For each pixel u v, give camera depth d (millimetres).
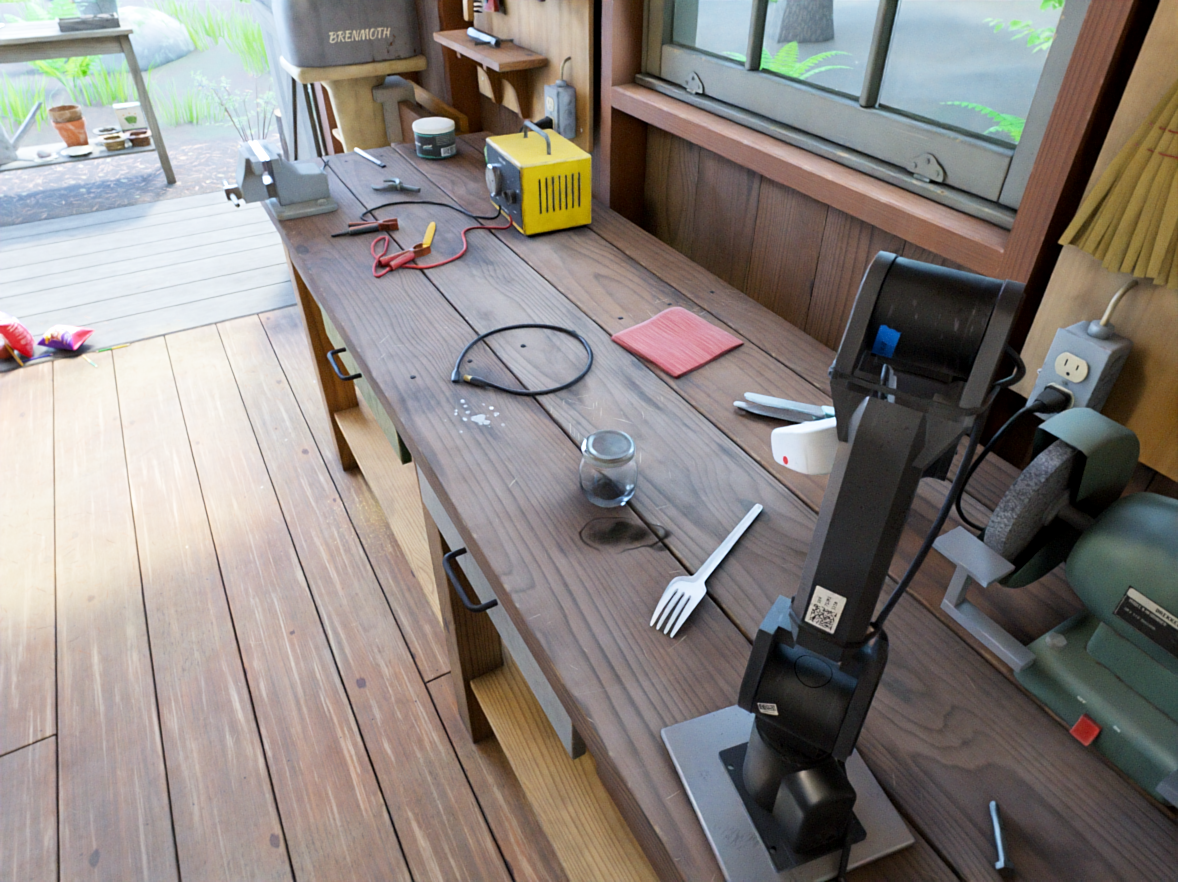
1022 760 654
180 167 4552
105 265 3475
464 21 2209
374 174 1833
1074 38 828
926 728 678
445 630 1484
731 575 820
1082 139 790
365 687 1728
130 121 4316
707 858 589
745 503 911
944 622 775
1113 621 637
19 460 2364
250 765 1579
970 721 683
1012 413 1052
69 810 1503
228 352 2878
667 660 733
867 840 592
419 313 1282
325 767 1576
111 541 2089
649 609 783
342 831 1474
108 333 2987
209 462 2360
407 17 2153
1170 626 590
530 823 1487
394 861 1430
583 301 1319
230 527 2134
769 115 1263
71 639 1829
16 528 2127
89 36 3790
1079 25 820
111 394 2652
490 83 1927
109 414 2558
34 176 4419
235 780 1553
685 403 1076
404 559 2040
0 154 3958
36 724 1651
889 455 432
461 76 2286
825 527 474
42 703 1691
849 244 1223
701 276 1399
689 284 1373
